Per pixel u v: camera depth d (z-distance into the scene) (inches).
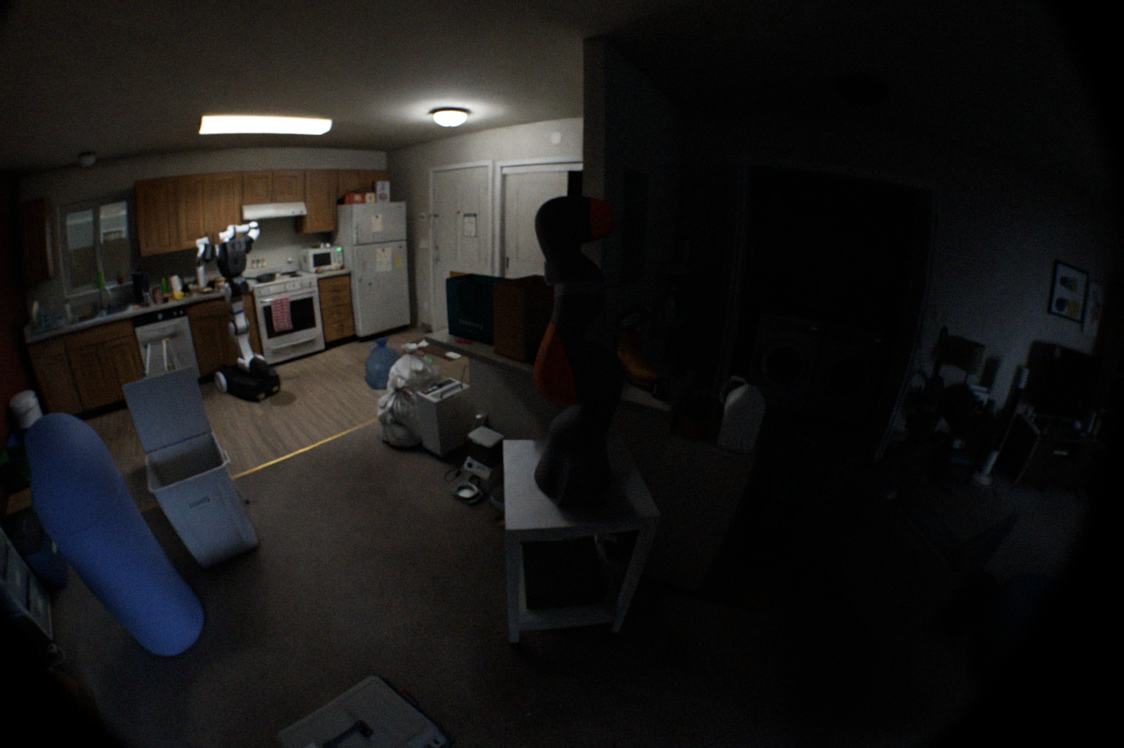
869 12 26.31
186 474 49.77
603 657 39.33
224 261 101.79
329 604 44.65
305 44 52.01
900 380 67.18
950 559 17.34
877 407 79.58
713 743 20.41
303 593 45.30
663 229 97.77
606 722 27.76
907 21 22.96
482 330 73.38
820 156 80.26
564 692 33.51
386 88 86.42
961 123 39.83
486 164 151.32
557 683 35.15
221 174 113.95
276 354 136.94
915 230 65.77
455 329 77.40
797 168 84.97
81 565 13.85
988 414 43.96
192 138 92.51
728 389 120.42
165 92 50.02
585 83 62.20
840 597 37.93
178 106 60.85
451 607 48.92
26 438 13.14
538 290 64.64
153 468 43.13
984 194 46.83
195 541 40.92
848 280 110.01
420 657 38.28
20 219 39.96
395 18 49.15
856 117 67.86
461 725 27.34
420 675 35.00
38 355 48.11
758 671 30.35
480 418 87.11
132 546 23.32
